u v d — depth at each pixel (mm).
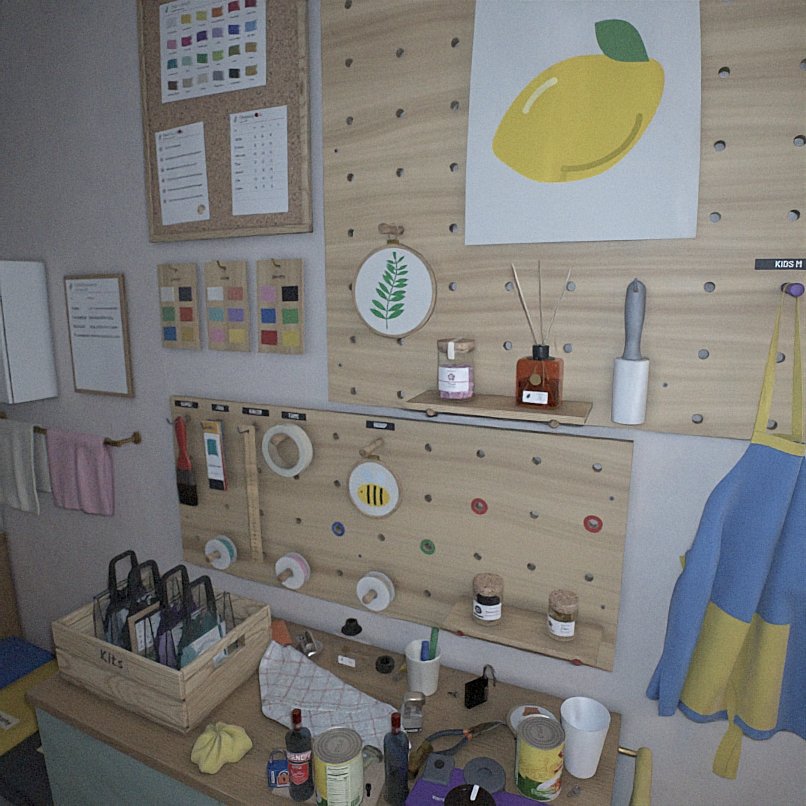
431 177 992
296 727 842
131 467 1515
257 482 1247
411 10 955
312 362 1209
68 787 1109
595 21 817
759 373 831
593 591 996
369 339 1099
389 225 982
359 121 1031
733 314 832
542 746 849
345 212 1074
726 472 907
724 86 786
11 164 1525
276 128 1134
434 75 959
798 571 796
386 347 1086
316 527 1233
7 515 1828
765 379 792
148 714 1031
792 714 862
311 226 1145
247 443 1239
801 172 765
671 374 883
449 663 1194
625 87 813
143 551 1555
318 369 1206
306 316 1196
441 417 1104
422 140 987
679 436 928
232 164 1194
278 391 1260
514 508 1032
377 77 1002
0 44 1469
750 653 870
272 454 1205
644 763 975
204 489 1358
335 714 1041
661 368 888
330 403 1207
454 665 1189
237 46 1140
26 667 1694
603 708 920
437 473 1086
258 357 1268
